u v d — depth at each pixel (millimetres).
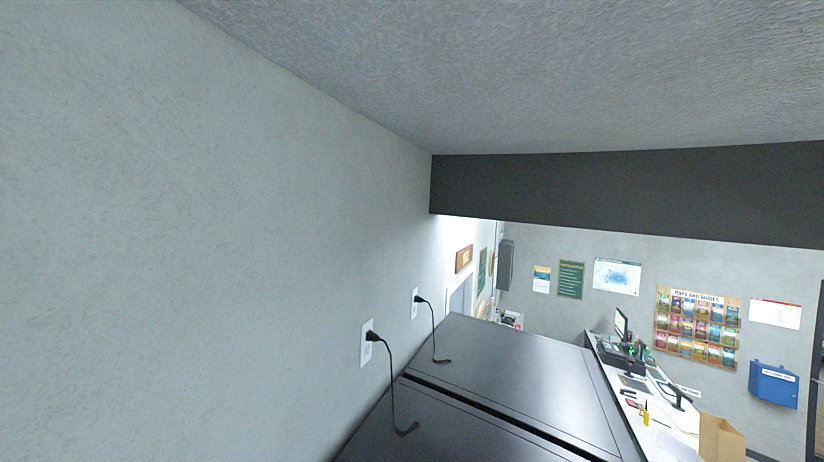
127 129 380
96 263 366
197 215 452
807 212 939
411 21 390
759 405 4480
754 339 4457
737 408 4560
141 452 423
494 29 397
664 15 373
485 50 449
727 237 997
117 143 373
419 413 928
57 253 342
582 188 1149
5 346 324
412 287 1309
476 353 1327
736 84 562
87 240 358
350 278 839
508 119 781
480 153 1300
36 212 330
